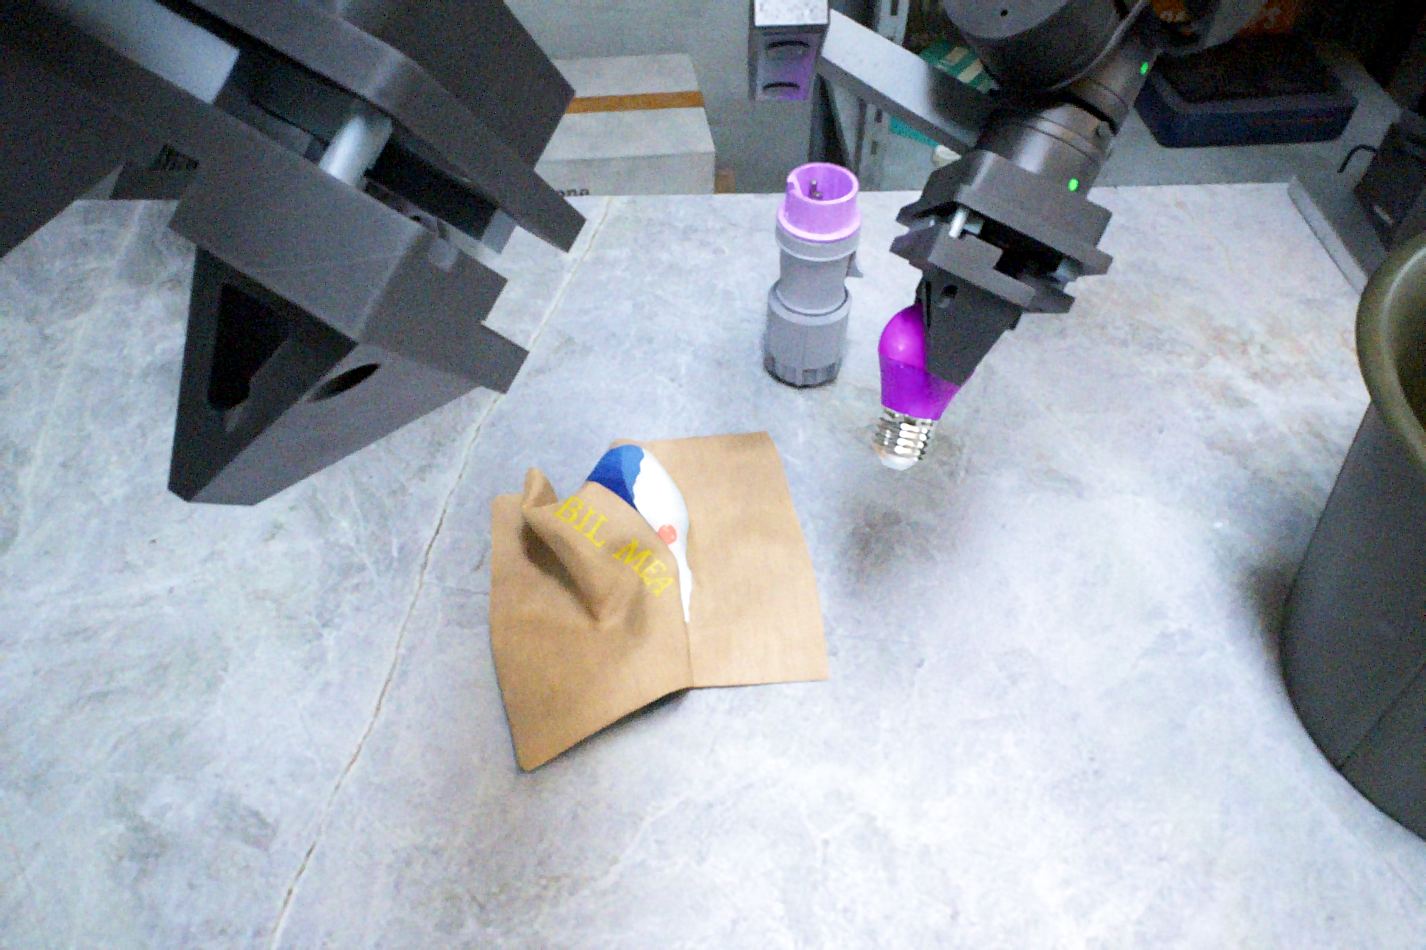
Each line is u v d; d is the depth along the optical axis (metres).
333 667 0.661
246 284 0.147
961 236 0.443
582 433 0.793
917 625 0.689
